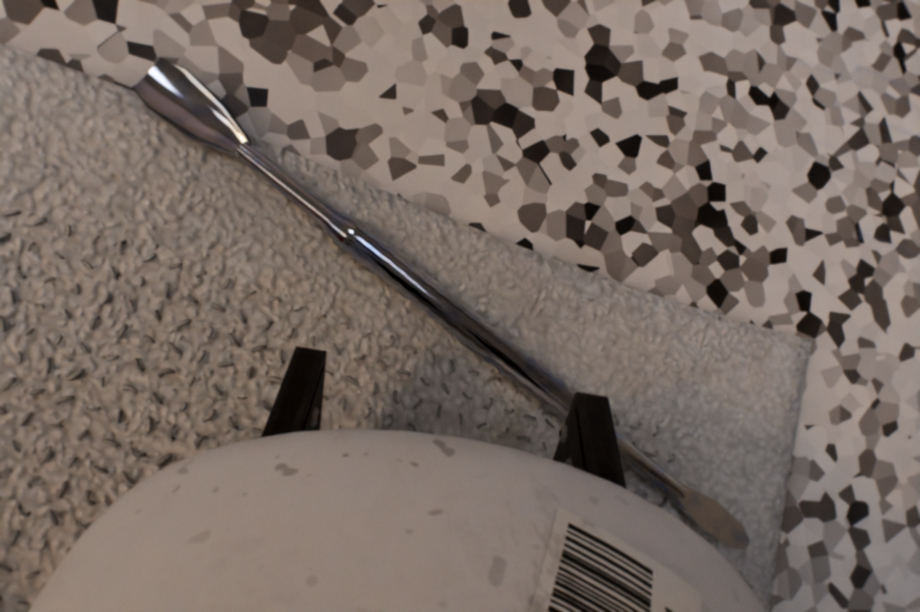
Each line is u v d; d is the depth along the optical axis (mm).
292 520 58
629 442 131
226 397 119
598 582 56
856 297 154
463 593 53
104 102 119
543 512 61
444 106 136
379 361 125
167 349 118
